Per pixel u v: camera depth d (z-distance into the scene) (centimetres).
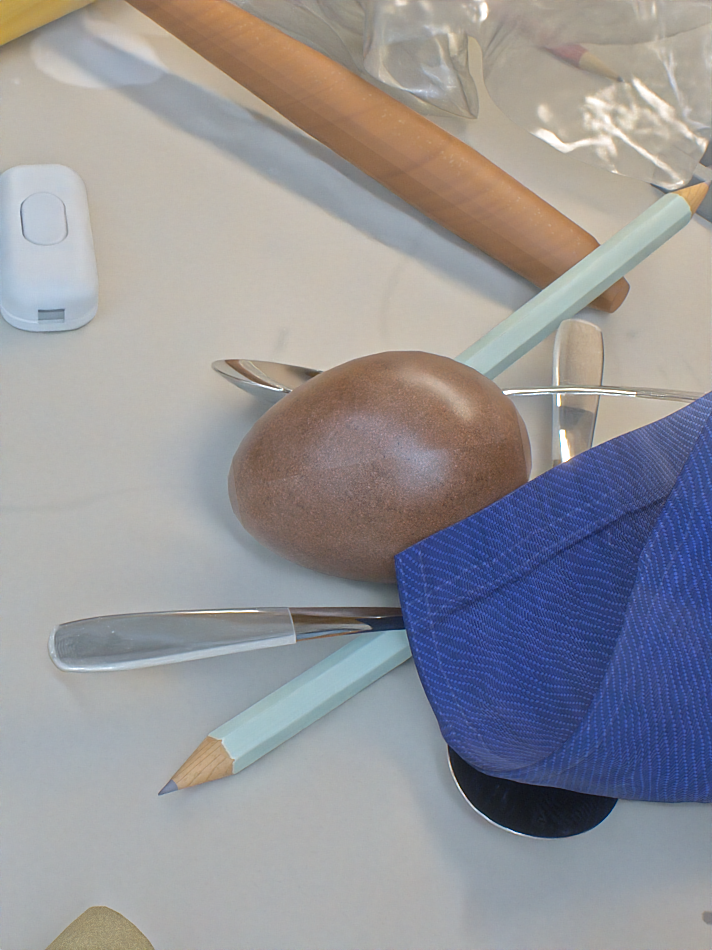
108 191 61.0
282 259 58.3
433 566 44.5
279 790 43.7
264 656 46.7
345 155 60.0
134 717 45.4
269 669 46.4
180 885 41.8
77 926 38.8
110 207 60.3
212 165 62.0
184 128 63.6
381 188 60.9
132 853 42.5
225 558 49.1
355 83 59.8
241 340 55.5
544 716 44.0
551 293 53.2
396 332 55.6
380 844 42.5
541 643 44.7
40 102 64.8
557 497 45.4
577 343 52.4
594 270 53.6
